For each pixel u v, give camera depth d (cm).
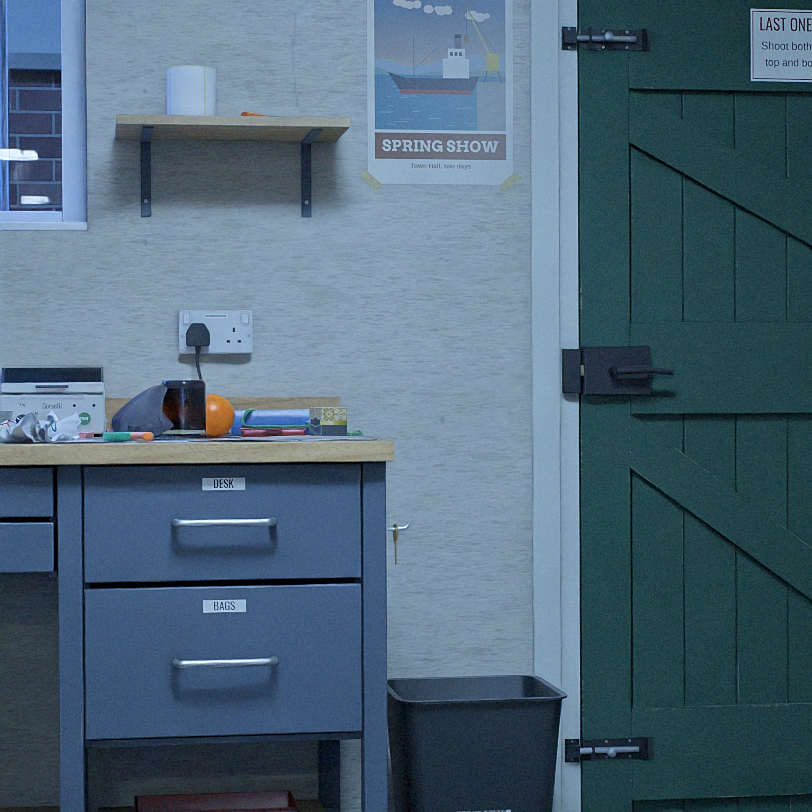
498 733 367.1
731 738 419.1
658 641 418.6
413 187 407.7
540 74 409.8
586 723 414.2
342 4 405.1
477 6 409.2
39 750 397.5
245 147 402.5
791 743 421.1
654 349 415.7
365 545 334.3
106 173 398.3
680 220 418.4
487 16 409.5
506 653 411.6
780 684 422.8
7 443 328.0
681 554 419.2
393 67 406.7
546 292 410.5
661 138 415.7
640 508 417.8
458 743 366.1
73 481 326.9
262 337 403.4
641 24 414.6
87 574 327.4
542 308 410.4
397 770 379.5
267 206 403.2
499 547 411.2
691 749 417.8
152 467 328.8
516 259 411.1
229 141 402.0
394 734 379.5
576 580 413.3
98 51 397.9
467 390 409.8
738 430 420.8
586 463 413.6
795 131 422.0
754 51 418.3
